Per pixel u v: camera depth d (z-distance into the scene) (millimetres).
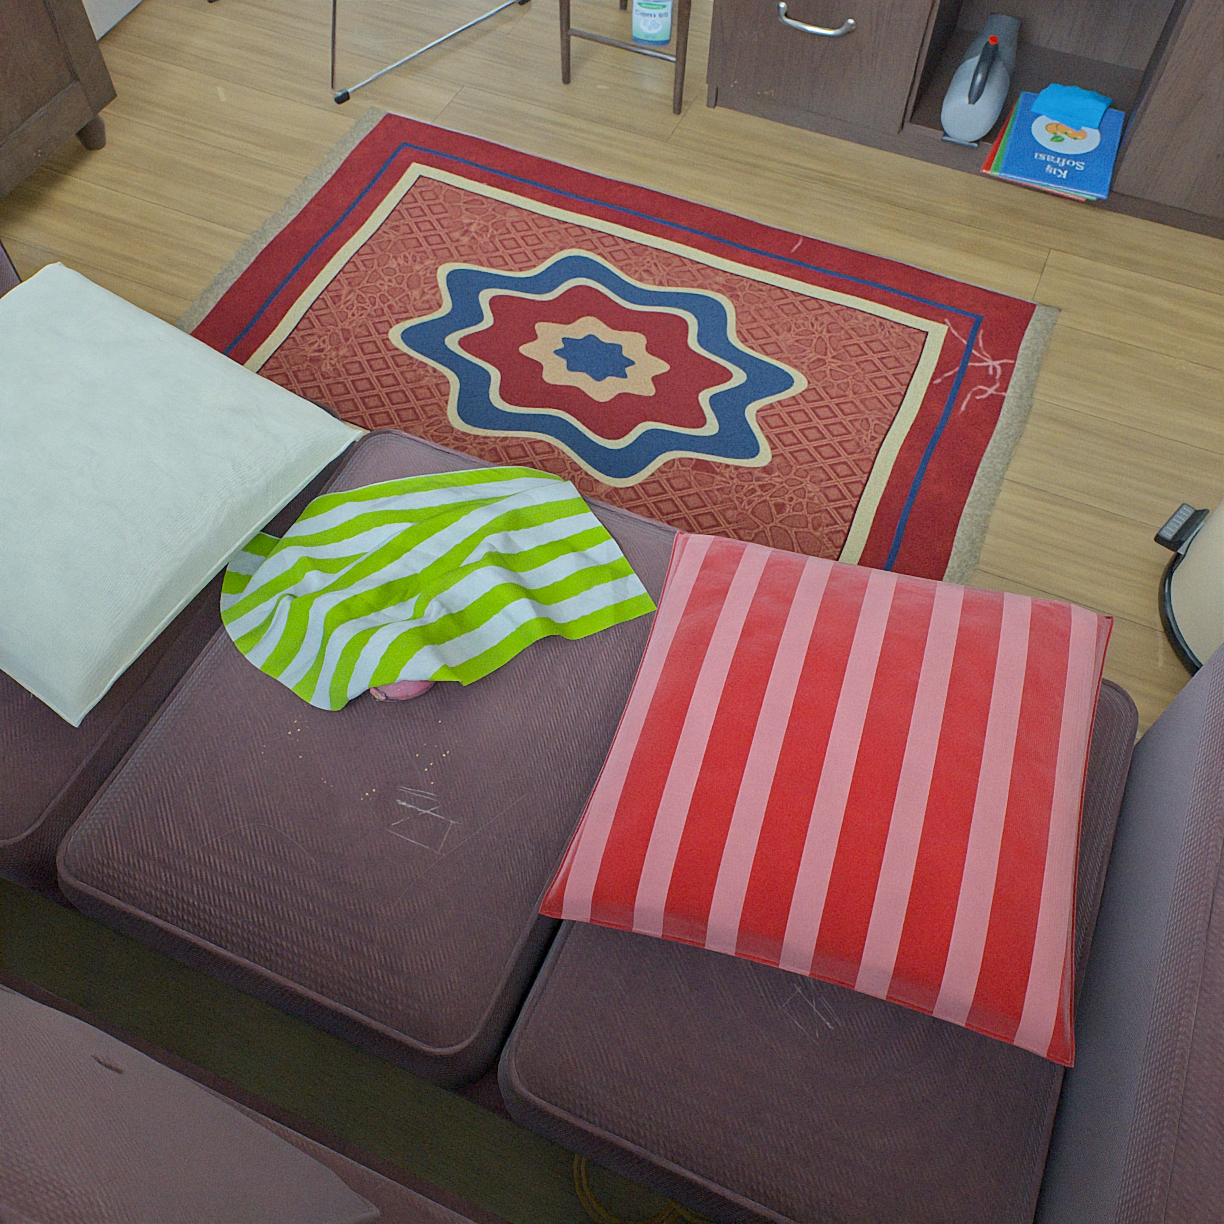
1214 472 1868
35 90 2048
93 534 1092
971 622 1036
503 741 1113
